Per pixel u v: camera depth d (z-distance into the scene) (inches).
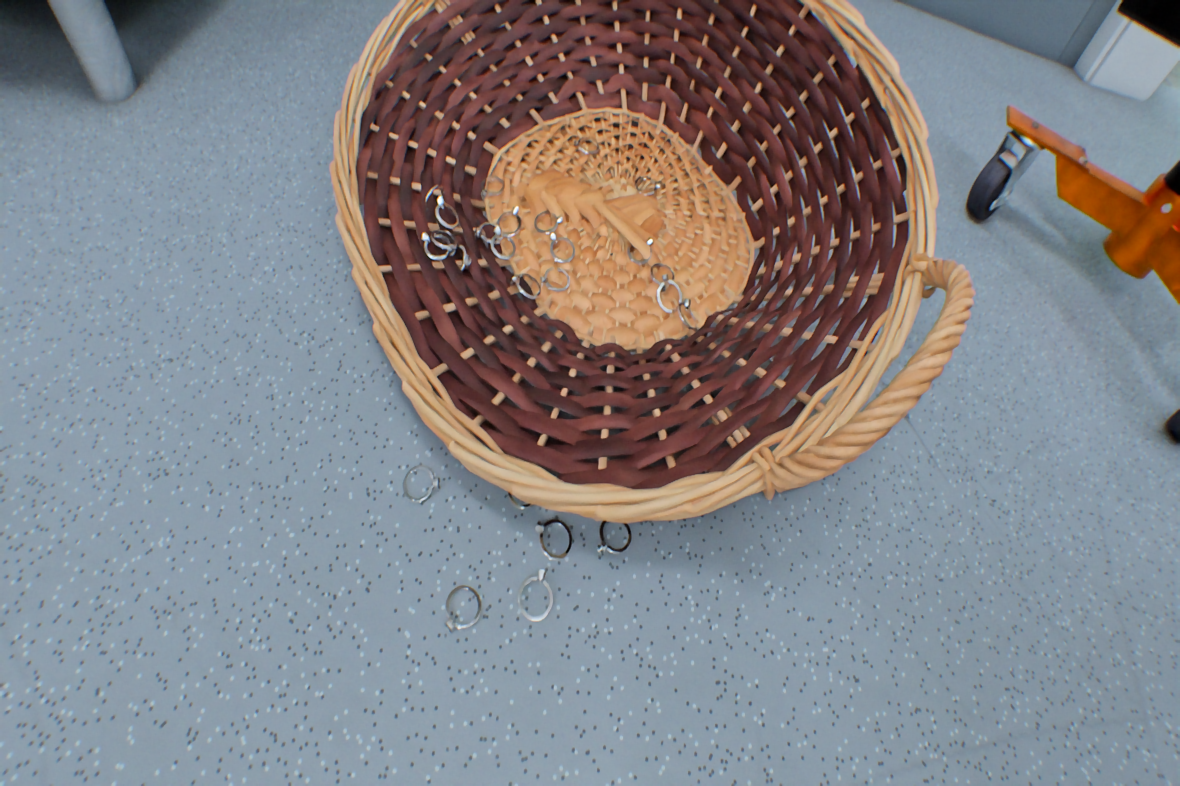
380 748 11.55
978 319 21.21
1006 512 16.77
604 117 22.86
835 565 15.13
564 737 12.24
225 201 18.75
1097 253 25.50
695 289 18.96
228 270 17.24
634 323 18.05
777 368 14.60
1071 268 24.37
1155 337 22.81
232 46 23.71
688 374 16.01
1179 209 20.21
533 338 17.03
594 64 23.03
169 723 10.99
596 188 20.58
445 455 15.18
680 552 14.76
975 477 17.28
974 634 14.59
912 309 12.91
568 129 22.38
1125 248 22.03
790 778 12.33
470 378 15.42
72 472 13.26
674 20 21.62
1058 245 25.17
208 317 16.25
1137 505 17.73
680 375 17.56
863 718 13.17
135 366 15.06
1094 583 15.91
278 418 14.97
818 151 18.14
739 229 20.73
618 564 14.38
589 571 14.19
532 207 19.69
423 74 20.67
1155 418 20.11
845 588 14.83
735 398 14.62
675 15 21.82
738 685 13.26
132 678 11.27
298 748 11.26
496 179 20.34
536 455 13.97
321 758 11.25
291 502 13.89
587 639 13.37
